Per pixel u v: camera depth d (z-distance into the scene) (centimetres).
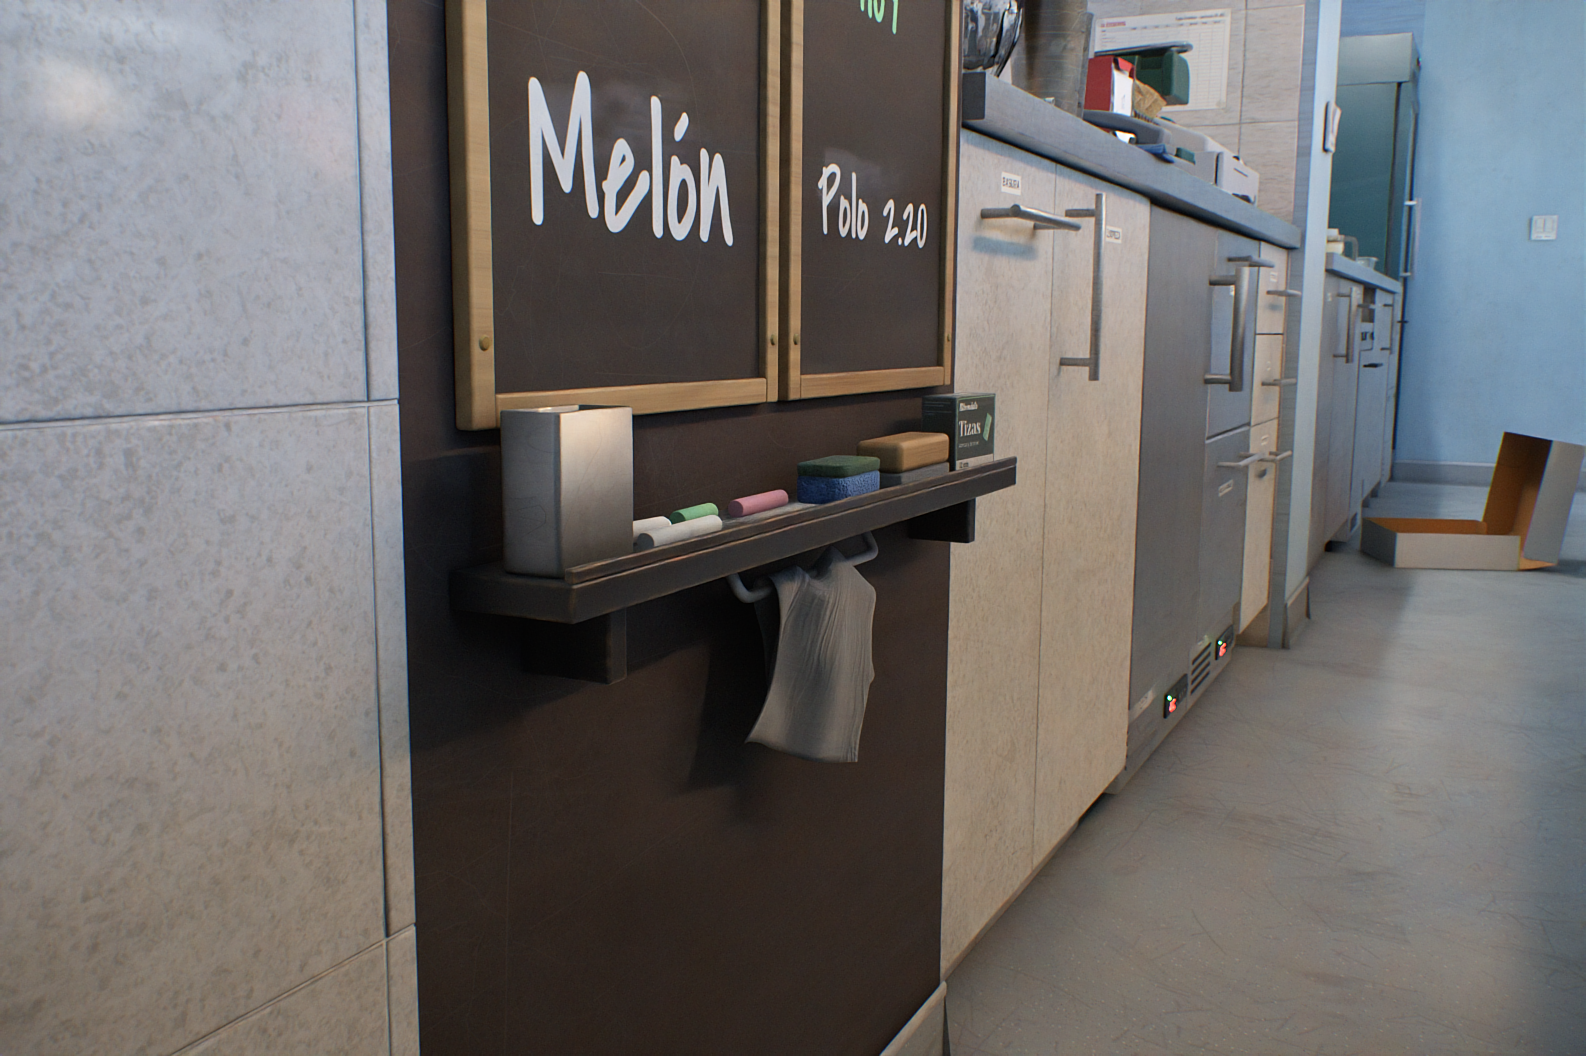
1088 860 188.0
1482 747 240.5
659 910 83.5
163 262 49.1
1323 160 317.5
